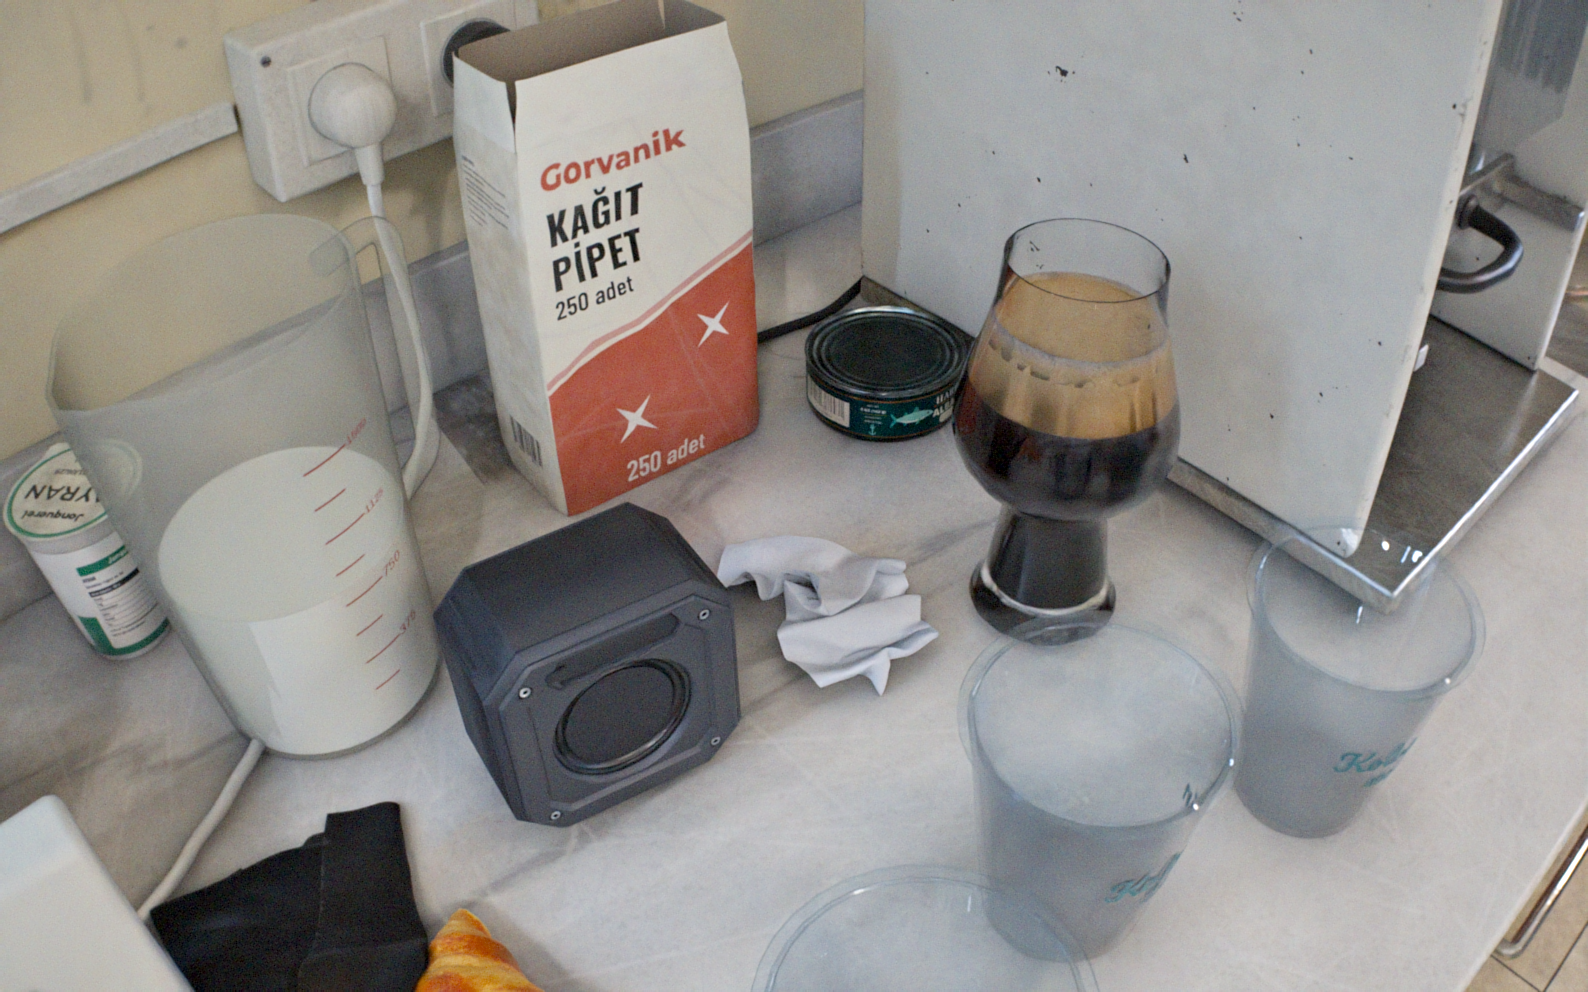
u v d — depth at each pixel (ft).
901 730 1.823
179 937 1.516
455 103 1.811
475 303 2.375
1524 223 2.189
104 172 1.759
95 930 1.166
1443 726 1.800
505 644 1.497
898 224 2.367
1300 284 1.759
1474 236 2.291
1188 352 1.986
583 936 1.580
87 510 1.732
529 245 1.809
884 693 1.873
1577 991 4.579
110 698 1.855
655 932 1.586
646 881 1.642
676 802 1.734
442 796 1.737
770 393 2.401
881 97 2.236
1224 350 1.927
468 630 1.541
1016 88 1.992
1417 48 1.434
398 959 1.438
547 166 1.756
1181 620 1.972
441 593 2.026
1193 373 1.998
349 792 1.738
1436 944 1.530
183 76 1.803
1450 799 1.701
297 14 1.836
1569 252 2.140
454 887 1.629
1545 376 2.318
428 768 1.772
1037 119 1.991
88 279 1.863
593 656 1.531
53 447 1.847
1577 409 2.395
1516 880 1.592
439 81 1.977
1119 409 1.618
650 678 1.635
